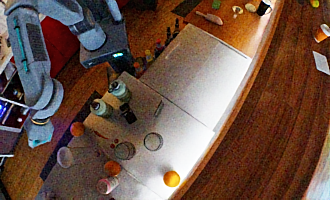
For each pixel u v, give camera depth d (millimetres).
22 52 213
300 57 551
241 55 877
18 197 1366
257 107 501
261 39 910
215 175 447
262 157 448
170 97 819
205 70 860
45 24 1207
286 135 461
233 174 442
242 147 466
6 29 1149
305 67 535
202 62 869
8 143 1410
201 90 826
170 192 601
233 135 480
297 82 517
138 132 687
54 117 1687
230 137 479
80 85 1788
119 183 623
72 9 451
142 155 656
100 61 795
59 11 388
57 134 1620
